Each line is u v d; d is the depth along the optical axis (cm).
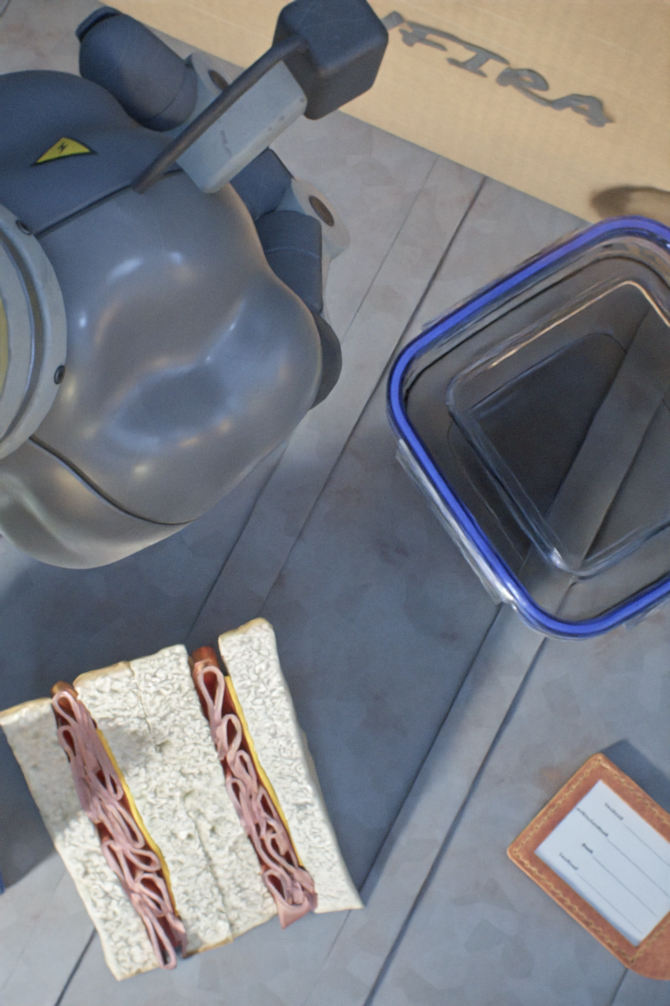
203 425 40.9
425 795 85.1
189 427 40.7
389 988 84.0
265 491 87.4
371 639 86.6
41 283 37.2
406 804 85.1
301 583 87.0
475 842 85.1
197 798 79.3
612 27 69.7
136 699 76.0
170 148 38.8
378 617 86.7
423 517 87.5
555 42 72.8
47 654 86.3
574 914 84.0
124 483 40.3
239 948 84.2
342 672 86.3
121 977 83.4
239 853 81.5
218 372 41.3
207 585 86.9
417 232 89.5
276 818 80.7
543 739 85.9
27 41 91.2
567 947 84.4
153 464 40.3
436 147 89.3
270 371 41.5
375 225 89.9
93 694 75.4
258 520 87.1
